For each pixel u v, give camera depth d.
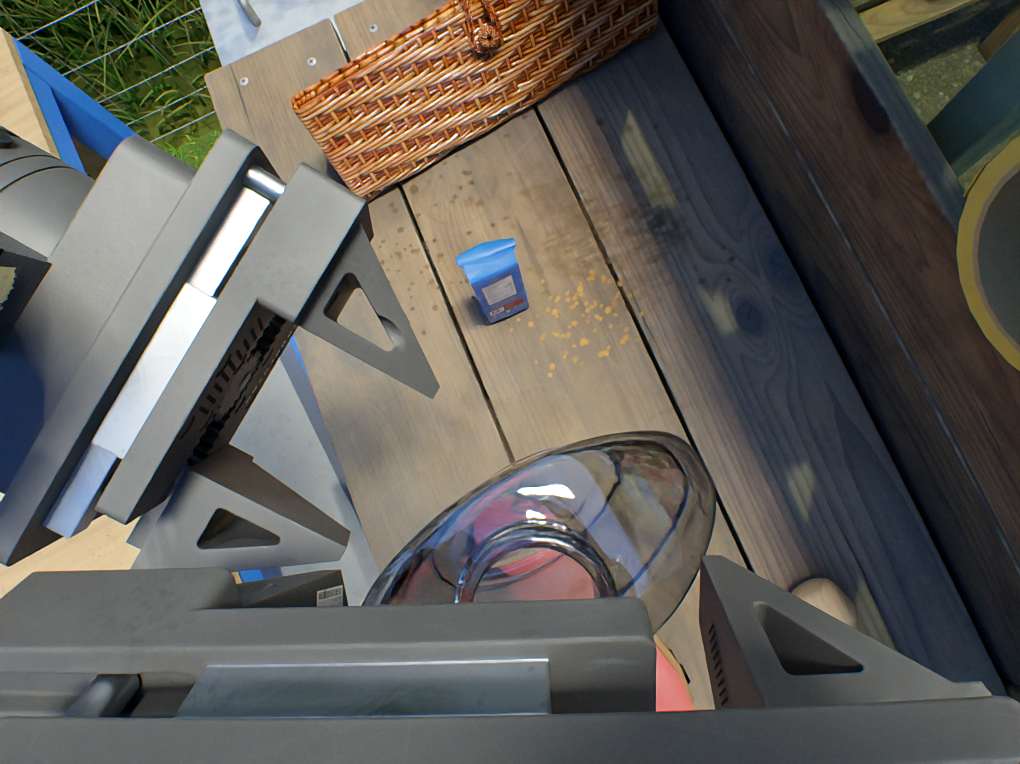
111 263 0.134
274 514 0.164
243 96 0.569
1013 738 0.053
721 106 0.516
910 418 0.434
